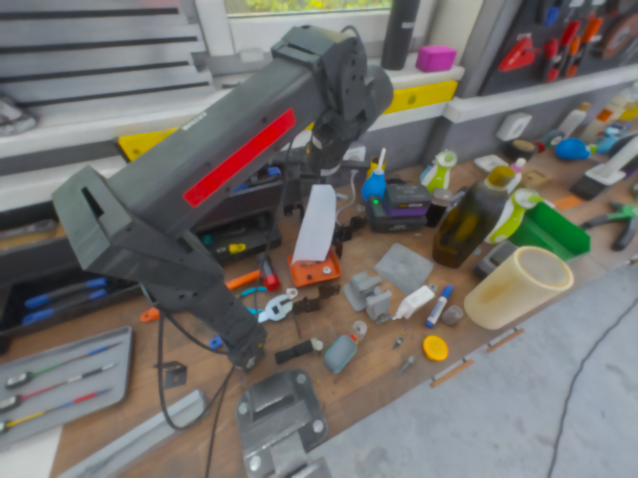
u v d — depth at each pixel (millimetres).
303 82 213
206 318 299
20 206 481
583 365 1420
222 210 588
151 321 570
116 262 162
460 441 1188
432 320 571
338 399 483
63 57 437
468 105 743
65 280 627
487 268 629
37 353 522
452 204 784
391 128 807
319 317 586
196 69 552
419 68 705
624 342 1510
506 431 1218
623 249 718
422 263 680
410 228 751
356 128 300
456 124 840
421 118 757
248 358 437
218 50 584
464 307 612
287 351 515
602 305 1661
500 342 658
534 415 1263
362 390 493
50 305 585
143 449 400
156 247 178
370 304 531
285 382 431
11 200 465
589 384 1360
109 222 157
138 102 526
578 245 705
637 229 799
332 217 699
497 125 945
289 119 224
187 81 535
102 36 439
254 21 576
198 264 217
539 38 724
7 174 479
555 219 743
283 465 374
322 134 290
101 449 429
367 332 567
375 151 851
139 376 500
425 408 1267
